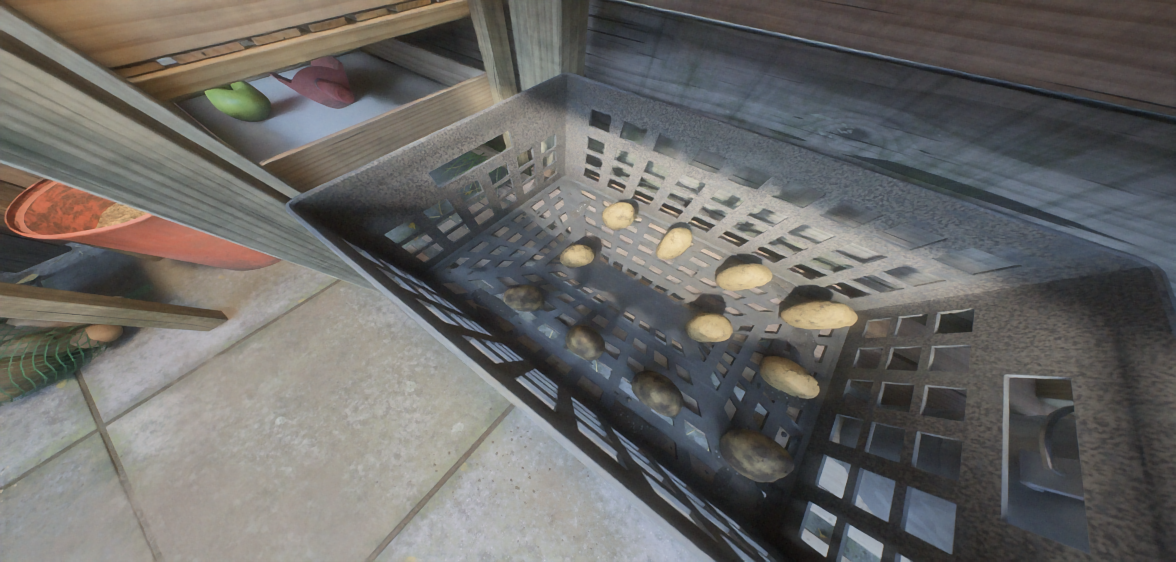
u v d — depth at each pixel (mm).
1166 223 243
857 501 272
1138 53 193
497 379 141
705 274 411
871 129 308
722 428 300
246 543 395
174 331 566
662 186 401
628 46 387
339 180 225
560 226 460
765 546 230
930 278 403
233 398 498
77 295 409
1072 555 137
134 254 620
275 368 528
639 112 324
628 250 434
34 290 375
